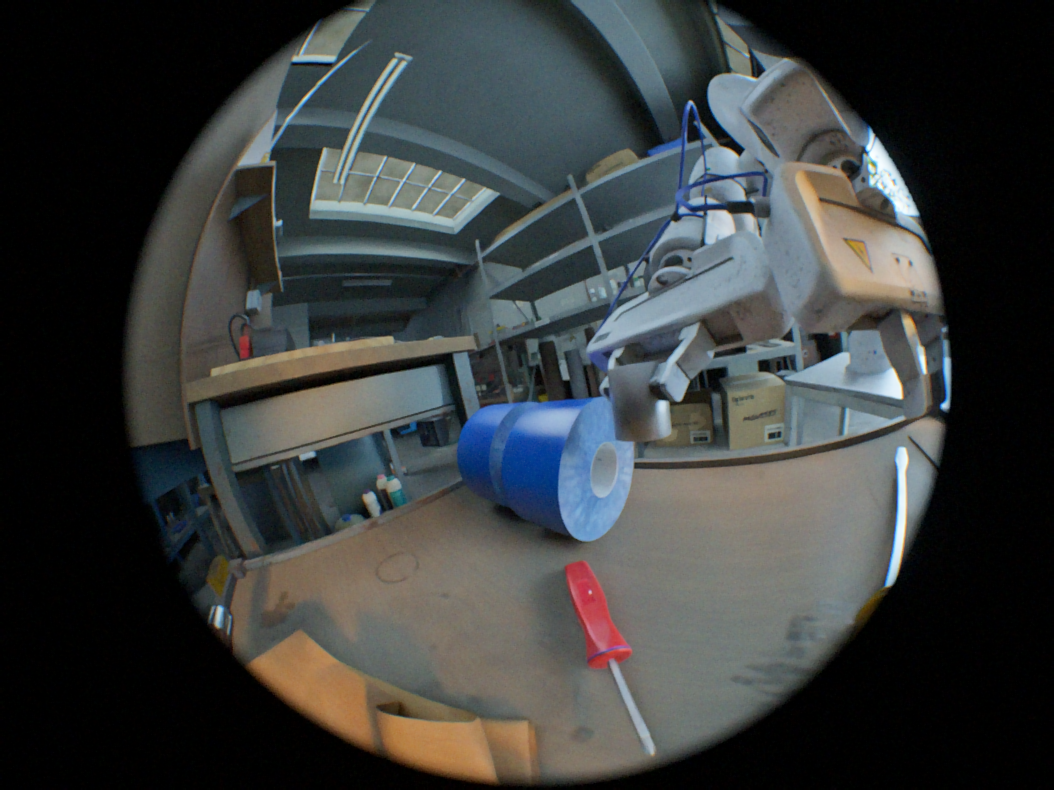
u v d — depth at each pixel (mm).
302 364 257
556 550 194
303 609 70
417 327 7544
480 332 5392
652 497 237
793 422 398
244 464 166
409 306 6454
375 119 1051
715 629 56
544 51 750
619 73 988
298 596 83
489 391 2637
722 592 82
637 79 896
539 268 1541
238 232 190
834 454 116
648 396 134
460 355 513
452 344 490
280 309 3466
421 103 1141
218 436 123
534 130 1949
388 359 379
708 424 1148
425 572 172
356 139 786
